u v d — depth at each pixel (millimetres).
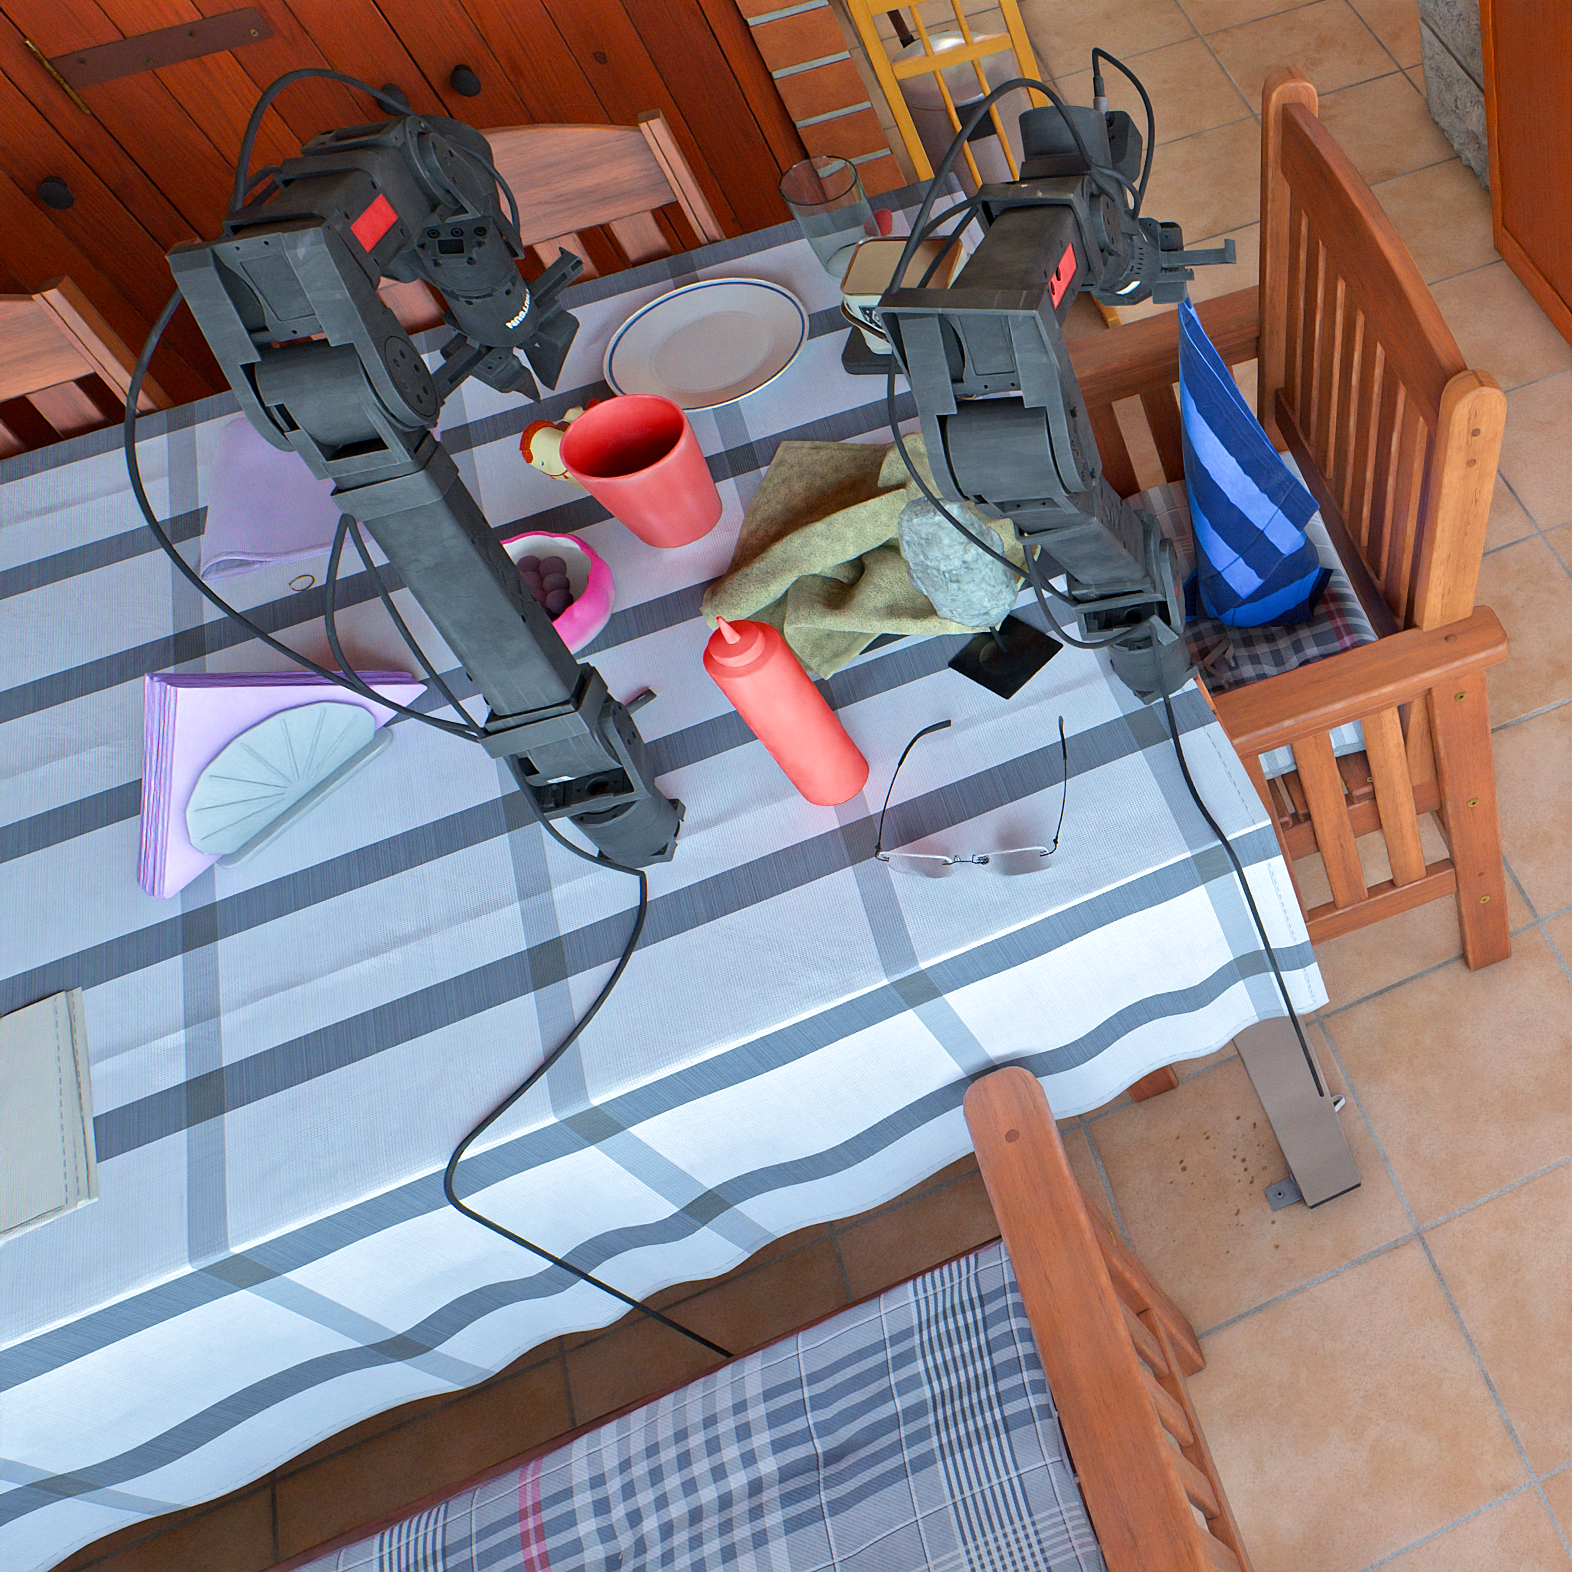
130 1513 1214
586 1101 1084
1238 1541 1436
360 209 973
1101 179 1089
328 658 1310
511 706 1073
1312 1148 1712
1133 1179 1876
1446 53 2796
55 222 1974
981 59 2415
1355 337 1502
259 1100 1094
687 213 1577
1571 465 2483
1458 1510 1666
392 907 1176
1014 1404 1283
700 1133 1170
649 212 1589
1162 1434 1102
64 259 2008
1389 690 1445
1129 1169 1882
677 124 2205
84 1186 1062
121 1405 1104
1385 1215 1841
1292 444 1773
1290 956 1341
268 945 1162
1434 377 1322
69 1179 1065
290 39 1937
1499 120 2528
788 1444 1265
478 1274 1180
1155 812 1198
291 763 1208
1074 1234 1176
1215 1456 1704
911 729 1249
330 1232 1068
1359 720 1622
